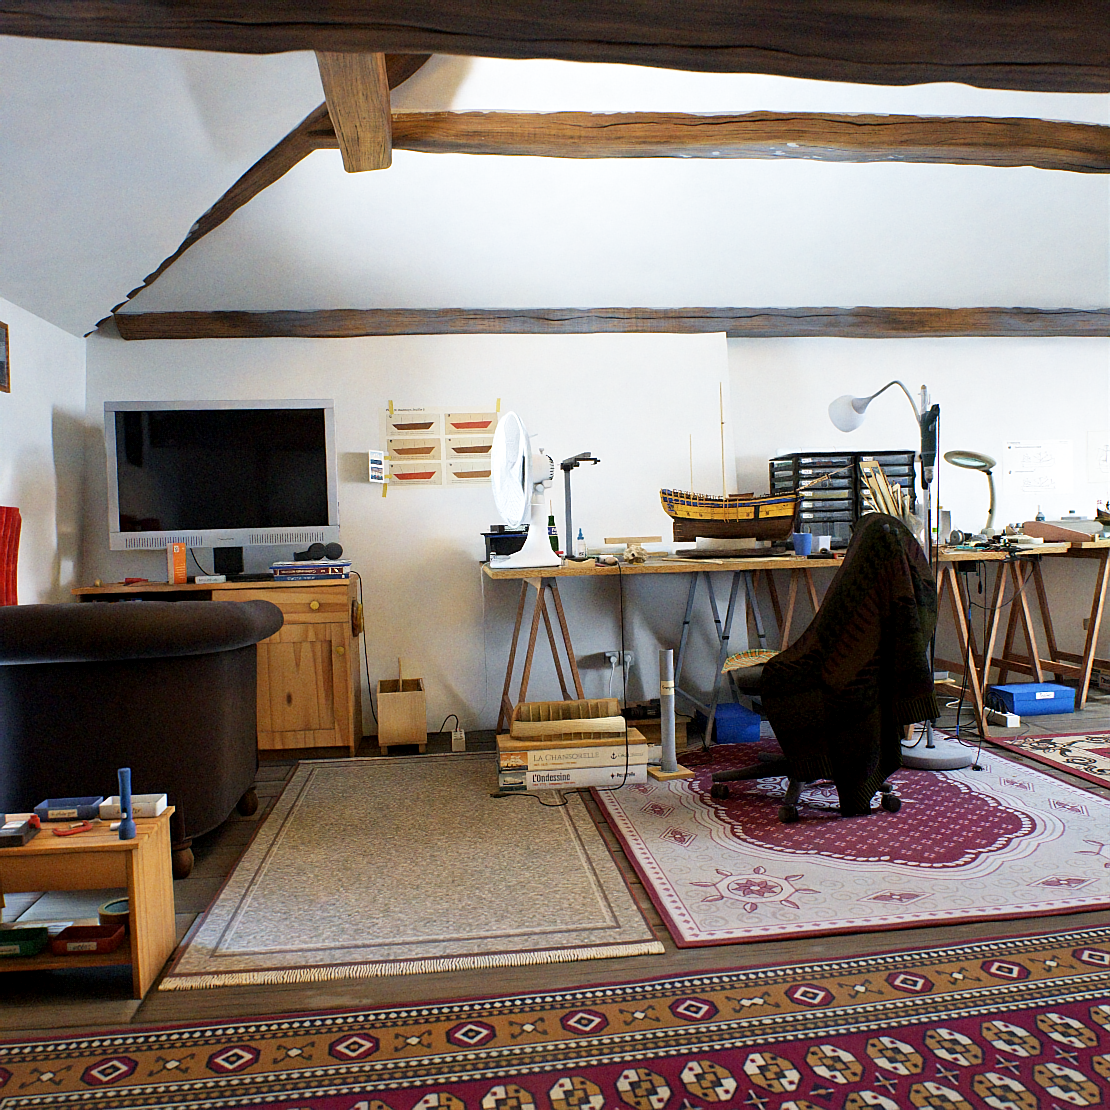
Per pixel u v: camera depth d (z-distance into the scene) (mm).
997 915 2209
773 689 2957
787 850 2709
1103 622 5353
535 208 3952
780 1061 1643
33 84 2468
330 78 2688
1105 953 1991
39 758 2506
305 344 4650
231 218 3884
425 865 2683
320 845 2880
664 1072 1622
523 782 3407
